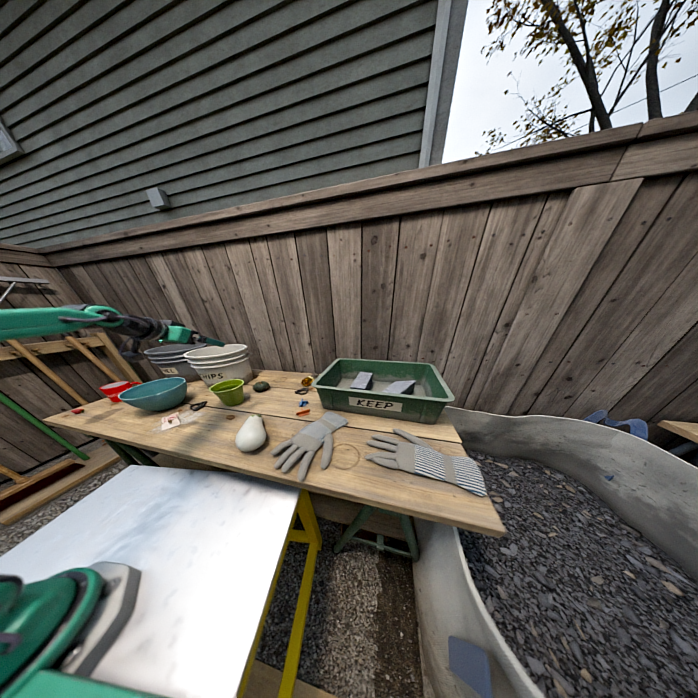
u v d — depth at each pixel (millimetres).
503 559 552
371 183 564
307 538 674
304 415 605
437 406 490
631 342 629
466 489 352
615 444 645
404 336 815
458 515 310
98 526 396
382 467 405
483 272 631
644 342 621
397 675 476
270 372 1017
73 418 634
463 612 348
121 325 318
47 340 1130
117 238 889
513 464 865
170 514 414
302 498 483
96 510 428
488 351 761
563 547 574
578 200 490
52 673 202
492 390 826
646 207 479
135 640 257
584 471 765
